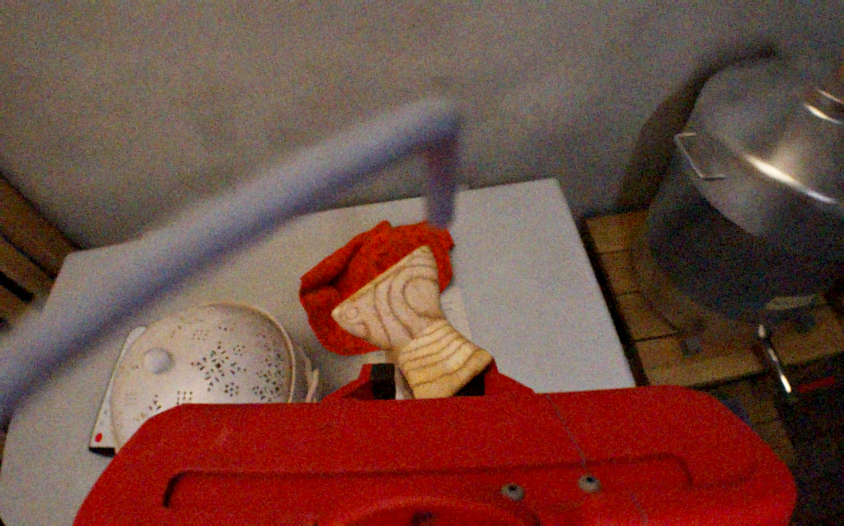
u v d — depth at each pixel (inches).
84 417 22.57
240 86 25.83
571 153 33.61
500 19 24.25
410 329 7.17
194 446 4.99
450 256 26.84
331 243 28.24
